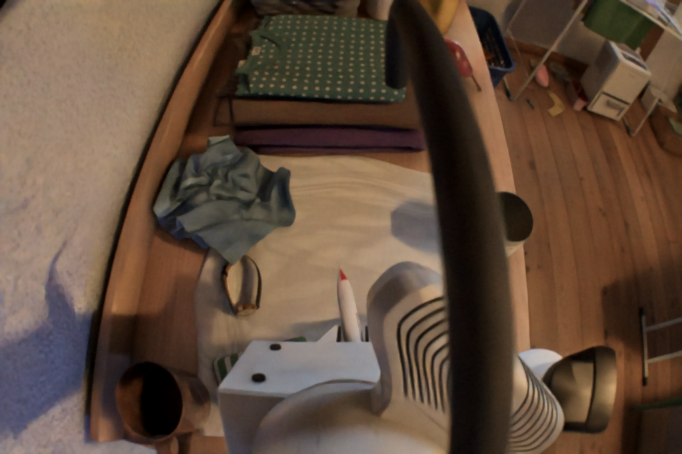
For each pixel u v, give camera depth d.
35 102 0.221
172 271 0.443
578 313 1.355
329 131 0.488
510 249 0.406
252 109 0.468
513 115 1.758
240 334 0.418
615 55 1.435
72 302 0.317
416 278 0.101
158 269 0.442
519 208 0.426
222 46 0.606
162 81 0.473
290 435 0.097
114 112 0.365
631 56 1.428
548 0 1.609
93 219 0.355
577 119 1.811
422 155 0.529
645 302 1.383
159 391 0.380
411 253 0.469
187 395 0.312
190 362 0.401
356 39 0.514
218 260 0.451
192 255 0.453
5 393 0.188
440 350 0.100
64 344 0.297
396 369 0.102
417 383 0.102
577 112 1.836
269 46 0.507
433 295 0.099
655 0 1.160
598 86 1.660
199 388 0.359
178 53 0.502
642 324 1.323
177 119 0.485
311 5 0.569
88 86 0.300
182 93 0.486
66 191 0.297
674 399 0.908
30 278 0.245
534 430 0.102
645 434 1.071
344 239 0.471
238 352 0.410
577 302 1.374
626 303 1.379
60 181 0.284
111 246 0.401
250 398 0.140
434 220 0.488
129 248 0.392
